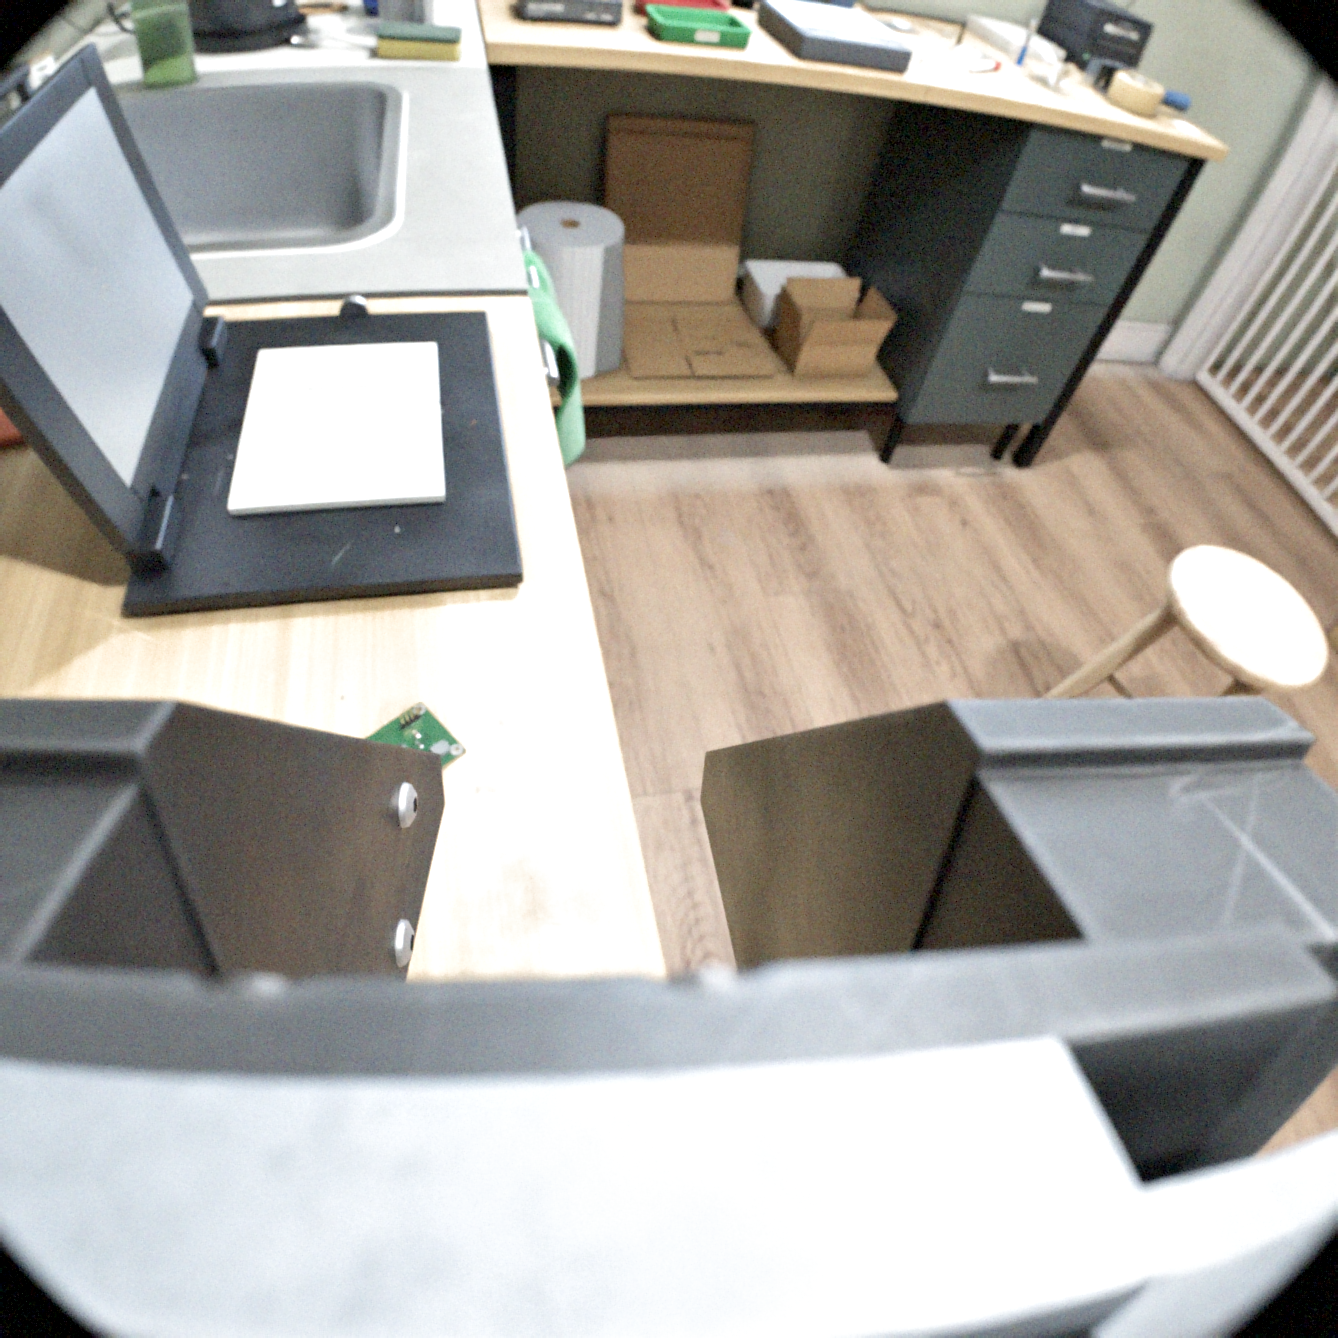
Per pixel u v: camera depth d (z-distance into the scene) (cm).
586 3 108.5
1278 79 176.6
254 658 36.5
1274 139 193.4
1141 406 238.4
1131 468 215.5
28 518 39.7
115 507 33.5
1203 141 131.7
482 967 29.6
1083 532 194.1
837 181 189.0
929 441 208.0
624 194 175.5
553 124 165.0
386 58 92.0
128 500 34.7
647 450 189.7
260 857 5.4
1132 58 146.9
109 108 35.8
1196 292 237.3
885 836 5.6
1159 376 253.4
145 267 39.1
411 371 48.1
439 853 32.1
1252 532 206.8
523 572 40.3
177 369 41.7
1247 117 187.1
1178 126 135.1
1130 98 131.0
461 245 62.6
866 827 6.0
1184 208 210.7
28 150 28.3
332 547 39.4
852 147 182.2
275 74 85.4
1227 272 222.9
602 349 167.7
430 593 40.3
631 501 178.0
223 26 87.4
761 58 111.0
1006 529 190.2
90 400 32.4
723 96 167.0
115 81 82.7
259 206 91.6
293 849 6.1
